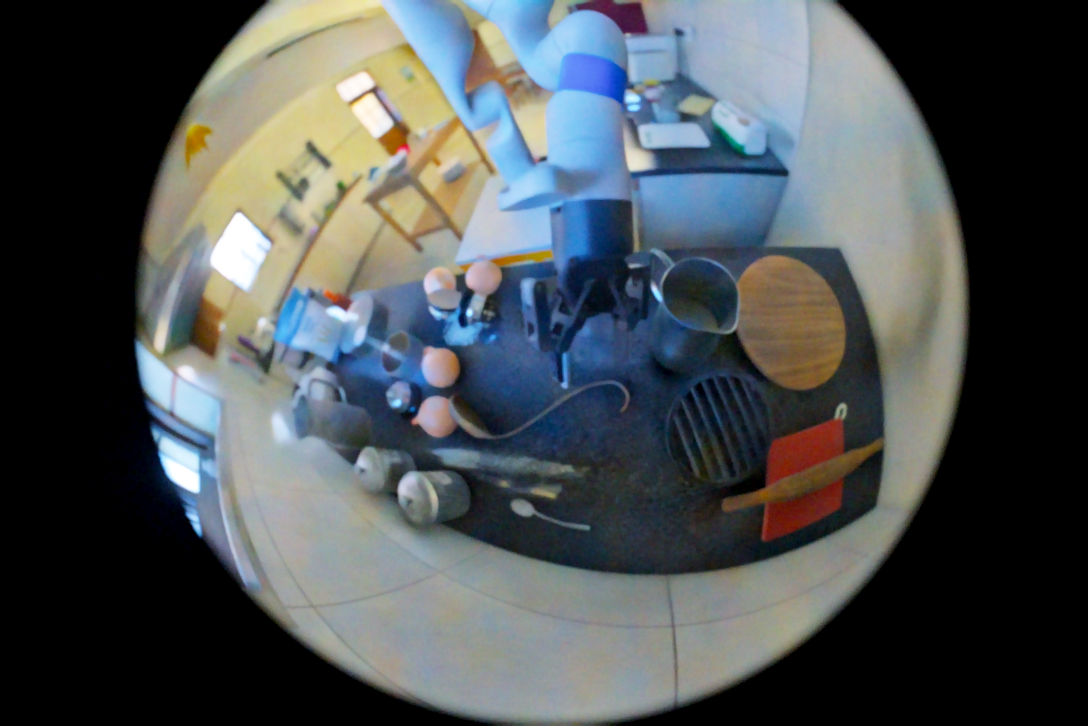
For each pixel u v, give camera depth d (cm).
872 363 19.7
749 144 47.6
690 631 7.3
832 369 22.5
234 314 128.6
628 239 19.1
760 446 24.5
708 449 29.0
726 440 27.3
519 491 34.7
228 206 101.9
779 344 28.5
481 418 43.1
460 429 43.3
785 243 57.6
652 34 92.6
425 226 211.6
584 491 32.1
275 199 172.7
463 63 25.6
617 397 37.6
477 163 243.0
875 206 16.5
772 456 23.3
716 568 18.3
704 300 33.0
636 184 65.5
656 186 64.8
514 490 35.0
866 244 21.9
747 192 57.5
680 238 82.1
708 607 10.4
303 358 68.5
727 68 52.3
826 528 11.6
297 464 29.3
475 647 6.8
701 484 25.6
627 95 81.6
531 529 30.9
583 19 11.4
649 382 37.0
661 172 60.1
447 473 37.1
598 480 32.3
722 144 57.1
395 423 48.6
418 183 157.8
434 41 19.0
